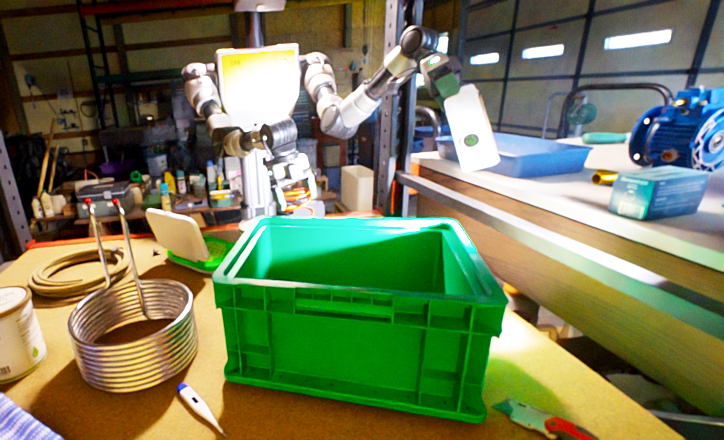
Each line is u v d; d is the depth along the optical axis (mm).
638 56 3576
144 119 8108
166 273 1010
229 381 613
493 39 5388
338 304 497
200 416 552
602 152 1072
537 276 807
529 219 814
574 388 539
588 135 1166
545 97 4629
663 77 3393
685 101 775
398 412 528
